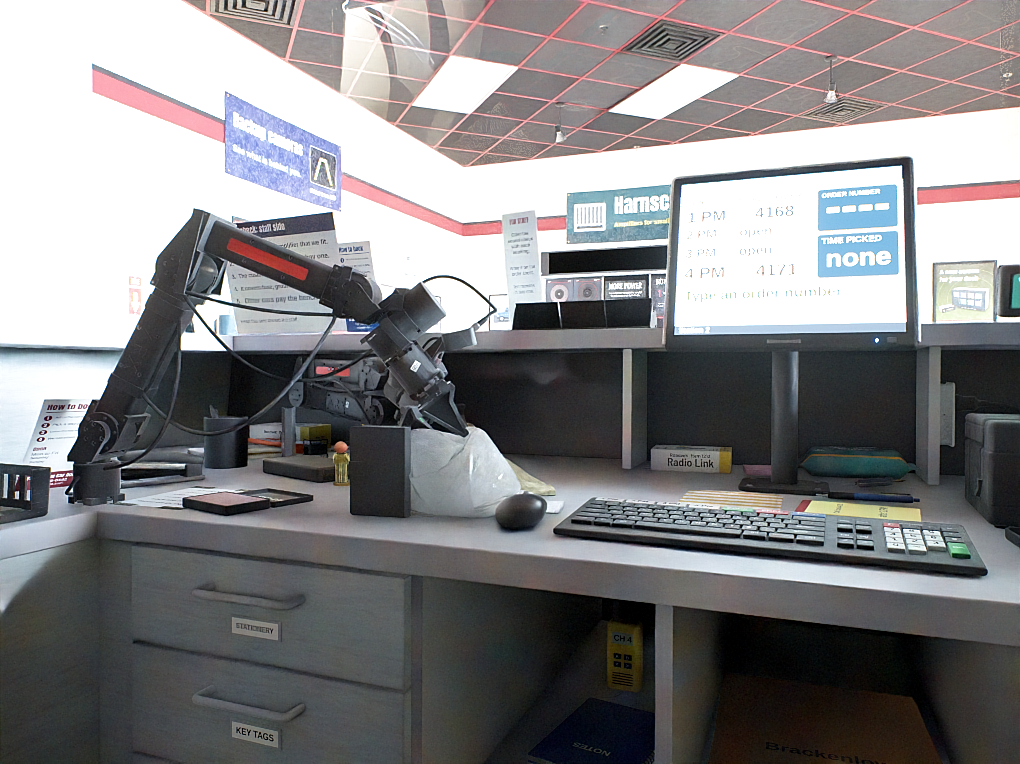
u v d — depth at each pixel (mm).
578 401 1697
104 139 4619
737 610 714
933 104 7152
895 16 5379
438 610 903
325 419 1945
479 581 814
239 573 937
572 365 1711
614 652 1265
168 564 980
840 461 1342
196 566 963
